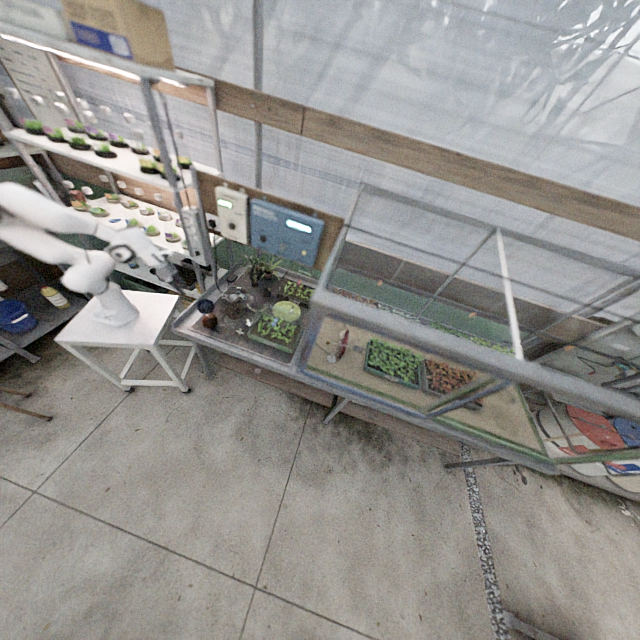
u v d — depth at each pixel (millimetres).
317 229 957
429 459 1790
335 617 1154
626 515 1805
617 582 1494
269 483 1476
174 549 1199
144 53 814
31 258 1916
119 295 1115
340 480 1569
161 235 1446
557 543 1576
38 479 1274
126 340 1142
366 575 1279
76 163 1640
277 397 1883
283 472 1533
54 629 975
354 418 1895
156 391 1721
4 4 818
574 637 1279
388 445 1799
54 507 1214
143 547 1182
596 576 1493
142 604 1063
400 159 1063
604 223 1013
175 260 1917
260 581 1184
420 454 1802
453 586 1321
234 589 1149
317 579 1230
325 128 1061
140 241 904
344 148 1096
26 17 831
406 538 1427
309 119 1055
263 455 1577
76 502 1243
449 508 1588
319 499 1472
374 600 1220
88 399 1592
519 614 1295
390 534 1424
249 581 1177
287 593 1175
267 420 1742
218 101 1109
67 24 838
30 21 837
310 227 959
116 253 893
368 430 1849
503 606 1307
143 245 915
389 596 1242
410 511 1529
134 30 764
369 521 1447
